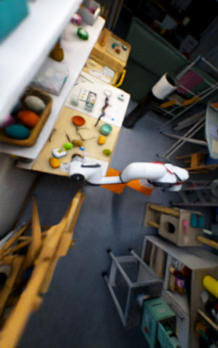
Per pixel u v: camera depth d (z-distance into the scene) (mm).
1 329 1030
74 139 860
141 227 1877
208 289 1062
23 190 1115
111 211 1729
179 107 2208
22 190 1088
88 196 1637
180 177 571
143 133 2242
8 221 1042
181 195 1946
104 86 1131
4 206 845
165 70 1647
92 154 963
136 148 2113
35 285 220
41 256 313
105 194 1738
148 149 2221
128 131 2109
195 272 1096
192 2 2442
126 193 1877
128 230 1782
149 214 1931
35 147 446
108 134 1056
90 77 1086
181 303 1153
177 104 1974
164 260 1511
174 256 1323
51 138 861
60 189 1514
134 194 1932
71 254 1437
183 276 1362
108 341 1431
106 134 1017
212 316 1084
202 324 982
